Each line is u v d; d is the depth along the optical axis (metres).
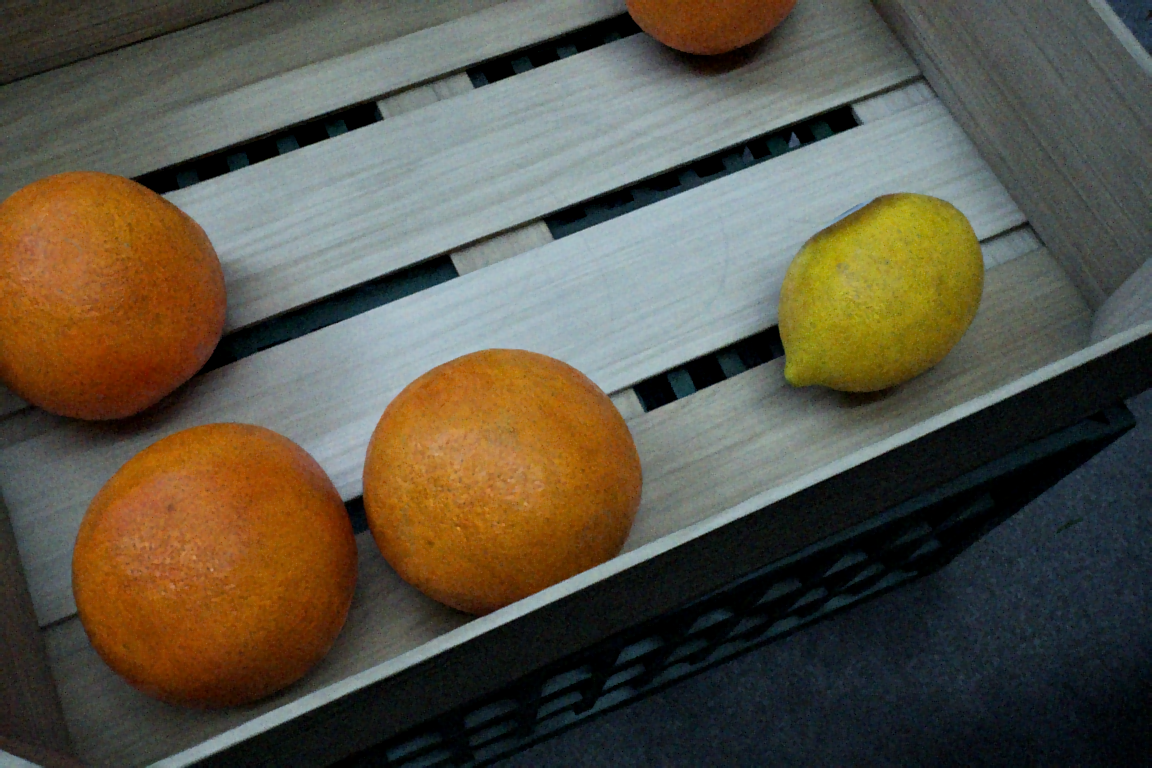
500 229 0.439
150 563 0.303
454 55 0.473
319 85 0.464
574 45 0.491
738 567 0.371
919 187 0.455
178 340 0.359
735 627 0.537
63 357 0.342
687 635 0.469
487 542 0.314
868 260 0.370
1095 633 0.624
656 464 0.402
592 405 0.336
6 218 0.347
